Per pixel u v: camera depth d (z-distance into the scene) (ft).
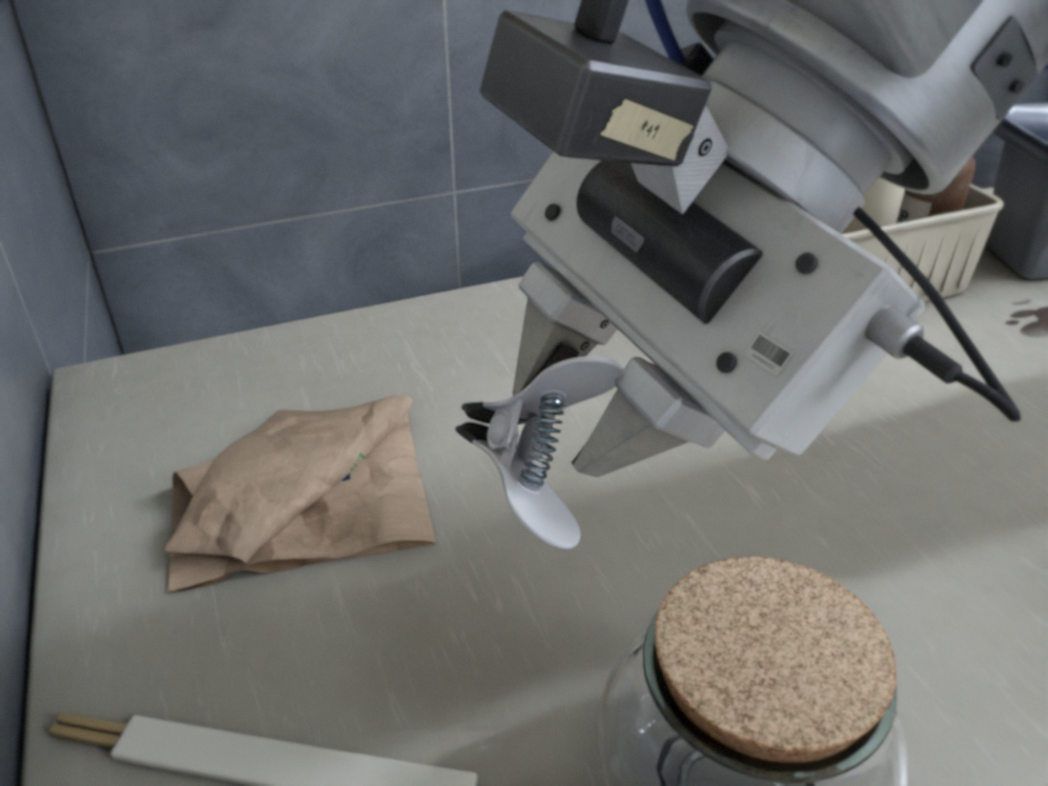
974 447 2.124
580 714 1.542
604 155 0.700
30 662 1.635
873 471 2.057
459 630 1.693
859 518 1.931
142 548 1.870
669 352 0.860
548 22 0.730
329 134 3.805
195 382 2.365
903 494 1.992
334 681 1.600
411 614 1.725
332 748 1.490
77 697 1.570
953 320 0.762
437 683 1.596
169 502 1.985
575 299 0.975
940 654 1.636
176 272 3.897
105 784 1.435
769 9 0.751
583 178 0.993
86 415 2.249
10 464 1.875
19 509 1.864
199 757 1.448
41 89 3.295
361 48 3.651
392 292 4.361
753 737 1.076
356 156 3.905
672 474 2.054
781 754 1.077
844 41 0.727
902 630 1.682
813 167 0.805
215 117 3.590
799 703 1.114
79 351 2.985
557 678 1.603
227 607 1.740
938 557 1.835
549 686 1.589
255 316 4.160
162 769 1.457
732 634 1.204
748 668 1.158
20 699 1.583
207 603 1.748
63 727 1.495
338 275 4.200
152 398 2.307
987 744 1.483
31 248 2.585
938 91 0.740
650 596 1.758
